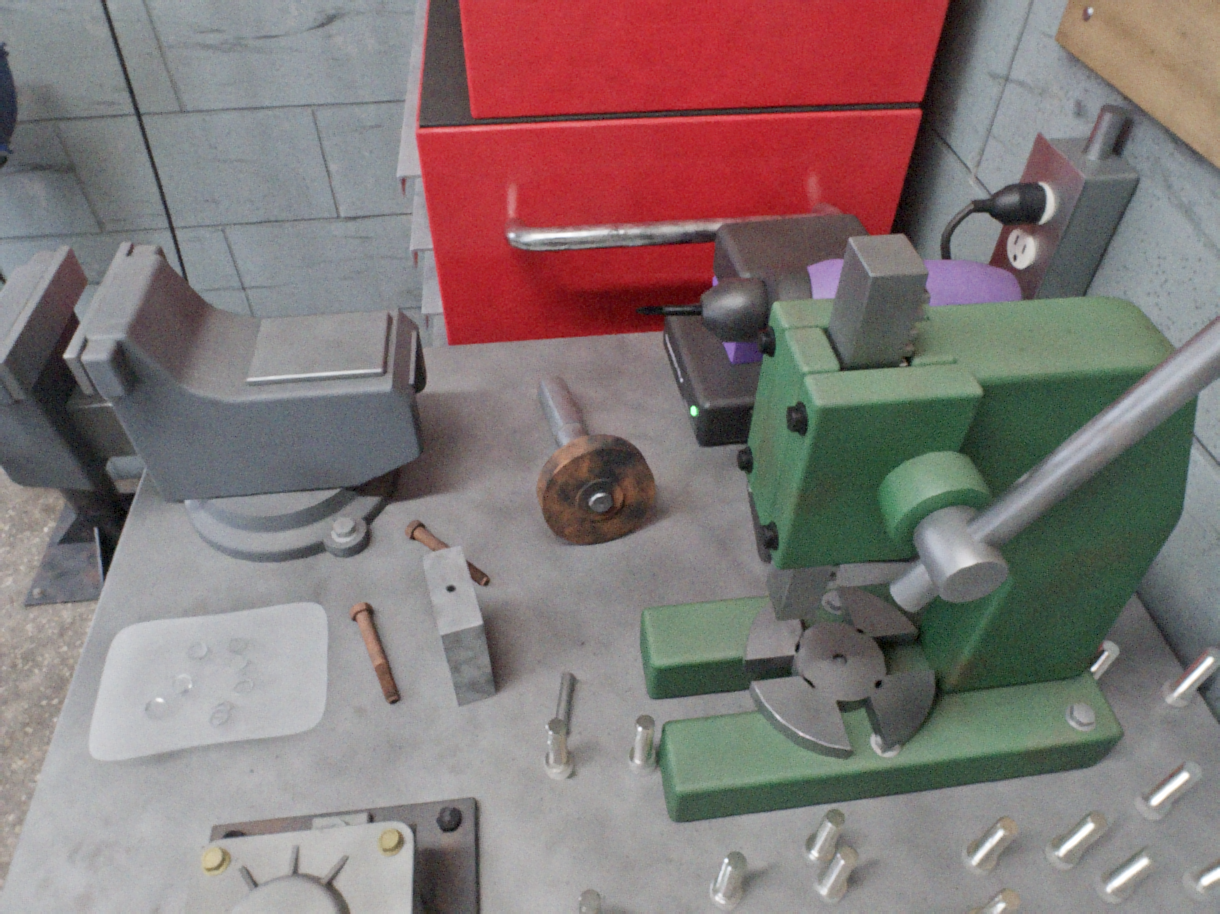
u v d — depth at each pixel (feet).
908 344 1.032
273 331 1.938
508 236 2.494
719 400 2.209
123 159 4.493
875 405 0.997
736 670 1.737
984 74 2.507
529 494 2.189
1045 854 1.575
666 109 2.448
